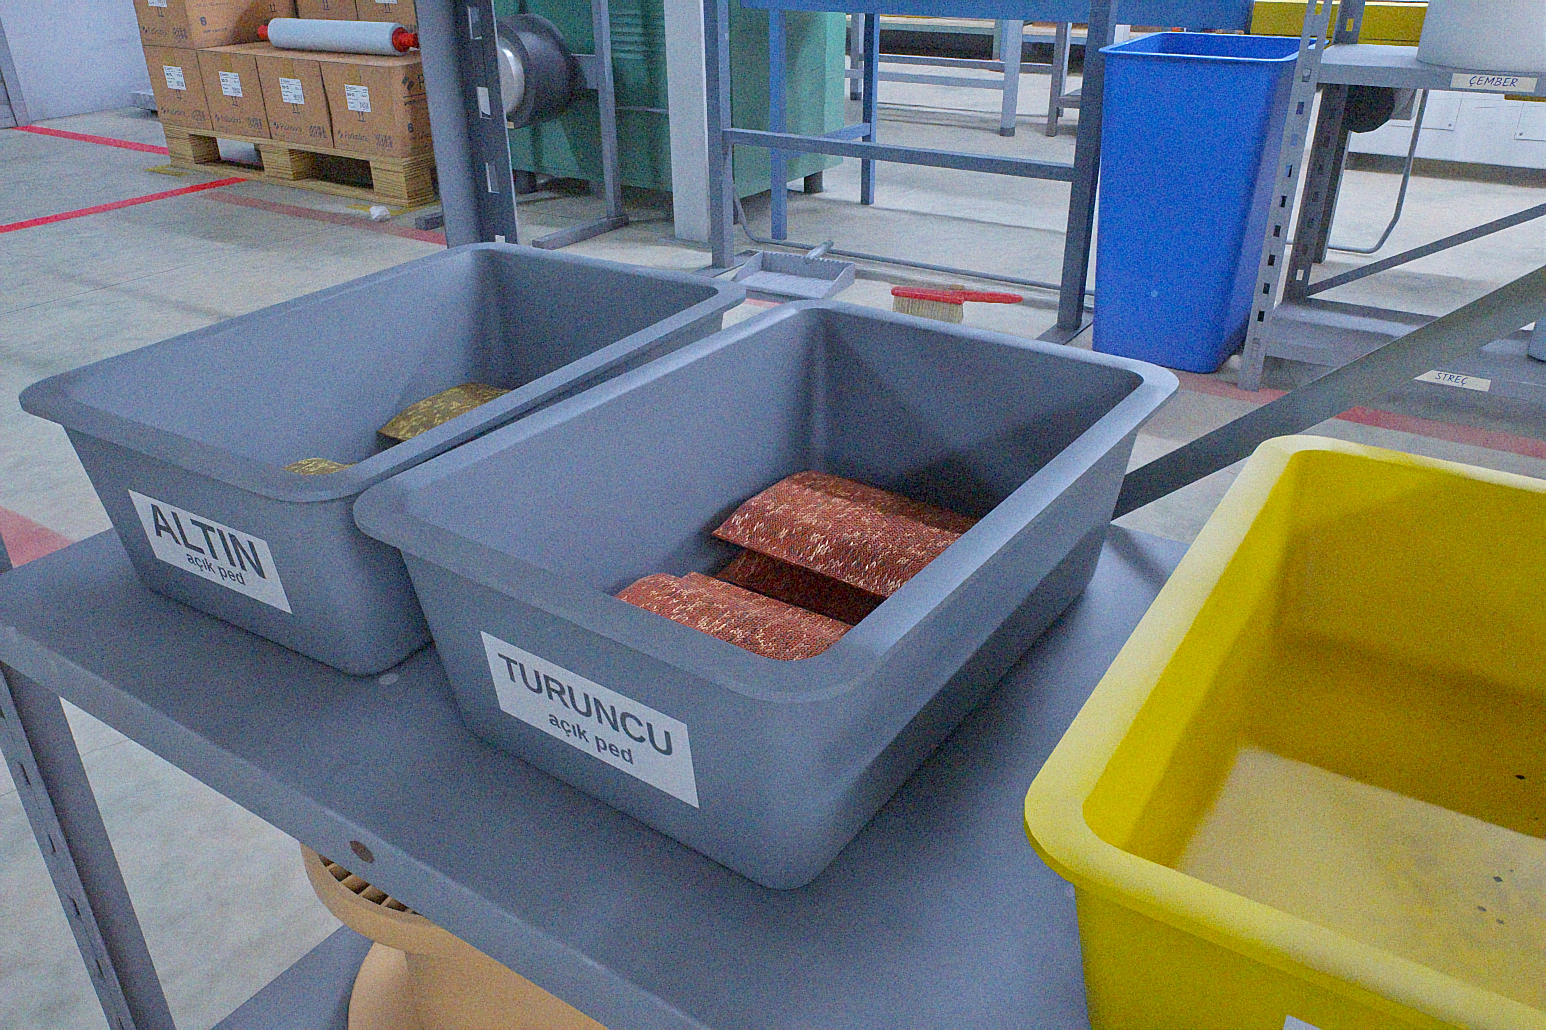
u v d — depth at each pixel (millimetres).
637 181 3354
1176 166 2092
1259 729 495
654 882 428
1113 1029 351
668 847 444
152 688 538
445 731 507
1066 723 506
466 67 802
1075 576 568
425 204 3551
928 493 653
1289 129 1955
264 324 657
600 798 459
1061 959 395
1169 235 2152
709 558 623
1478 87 1789
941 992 384
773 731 371
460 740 502
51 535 1730
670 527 596
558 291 760
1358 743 486
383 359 729
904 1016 376
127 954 759
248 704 526
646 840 447
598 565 558
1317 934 288
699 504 612
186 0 3723
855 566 547
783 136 2657
